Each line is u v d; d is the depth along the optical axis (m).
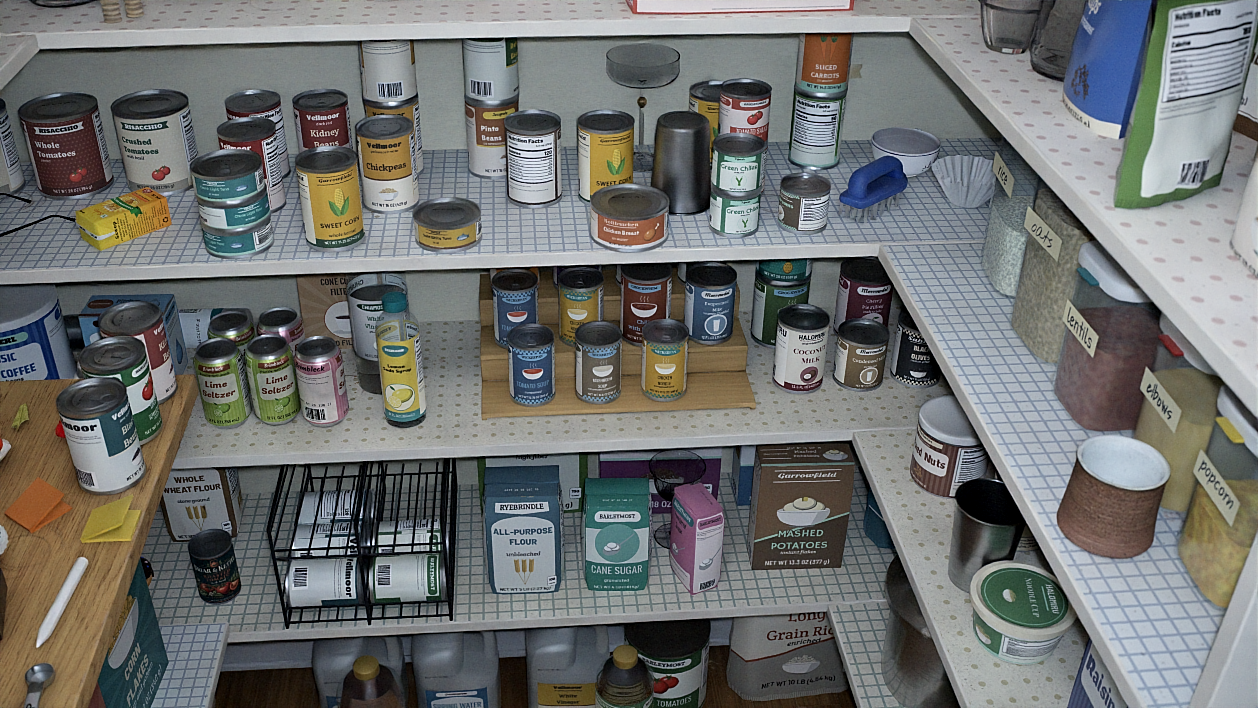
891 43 1.805
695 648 2.182
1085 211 1.002
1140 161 0.962
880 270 1.920
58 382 1.579
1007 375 1.326
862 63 1.819
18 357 1.689
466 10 1.422
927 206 1.683
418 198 1.672
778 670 2.266
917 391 1.834
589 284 1.785
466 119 1.721
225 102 1.680
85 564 1.277
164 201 1.587
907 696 1.737
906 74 1.834
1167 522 1.119
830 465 1.886
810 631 2.221
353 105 1.786
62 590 1.237
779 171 1.776
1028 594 1.377
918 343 1.801
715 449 2.045
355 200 1.532
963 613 1.439
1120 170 0.978
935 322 1.419
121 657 1.594
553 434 1.732
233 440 1.711
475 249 1.560
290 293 1.945
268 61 1.740
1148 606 1.026
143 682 1.671
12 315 1.675
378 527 1.864
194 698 1.714
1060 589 1.384
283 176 1.736
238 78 1.749
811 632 2.223
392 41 1.628
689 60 1.794
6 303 1.702
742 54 1.796
